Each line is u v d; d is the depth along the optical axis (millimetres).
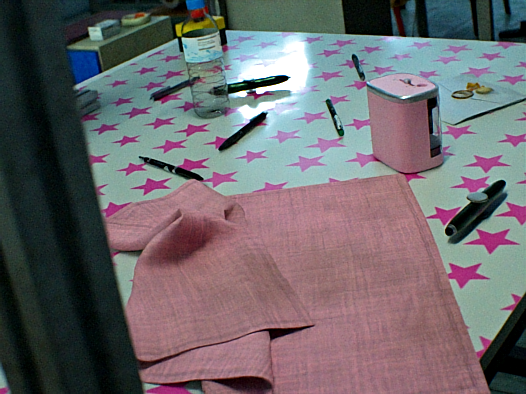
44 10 297
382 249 896
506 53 1445
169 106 1424
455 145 1118
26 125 297
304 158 1147
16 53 301
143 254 901
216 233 935
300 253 913
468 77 1347
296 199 1034
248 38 1753
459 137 1140
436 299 797
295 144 1196
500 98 1235
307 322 790
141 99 1480
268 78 1424
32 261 307
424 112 1029
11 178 295
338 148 1162
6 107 289
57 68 306
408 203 983
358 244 913
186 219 901
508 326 760
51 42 302
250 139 1237
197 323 801
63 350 325
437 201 981
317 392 698
